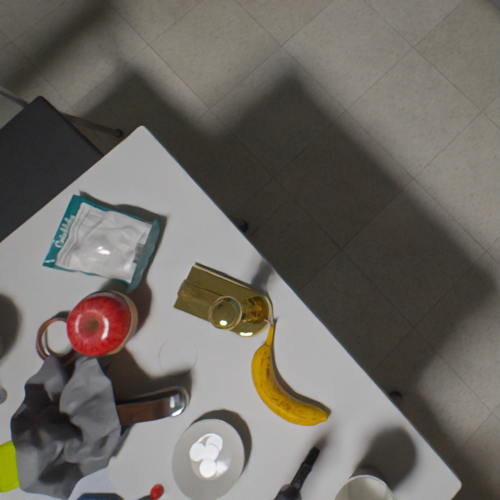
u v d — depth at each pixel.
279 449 0.908
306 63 1.863
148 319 0.959
